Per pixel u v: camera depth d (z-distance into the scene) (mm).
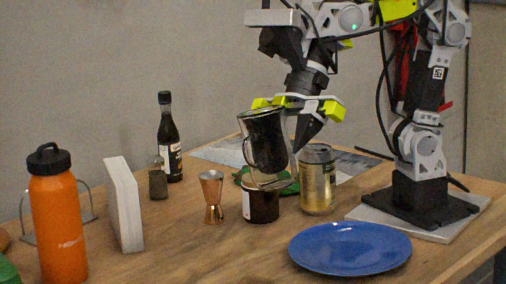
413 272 1319
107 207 1629
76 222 1310
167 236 1493
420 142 1439
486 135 2882
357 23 1334
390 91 1462
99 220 1572
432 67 1416
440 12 1399
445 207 1494
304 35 1318
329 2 1317
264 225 1516
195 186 1709
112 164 1492
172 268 1376
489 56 2791
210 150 1904
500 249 1559
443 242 1404
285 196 1637
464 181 1659
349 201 1597
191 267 1376
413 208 1481
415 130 1441
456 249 1385
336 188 1661
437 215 1464
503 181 2885
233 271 1356
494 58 2780
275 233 1482
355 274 1289
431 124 1440
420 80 1438
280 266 1364
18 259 1431
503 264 1597
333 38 1310
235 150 1896
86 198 1677
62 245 1301
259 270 1355
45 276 1326
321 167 1504
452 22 1394
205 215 1536
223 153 1881
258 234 1482
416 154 1446
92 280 1348
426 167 1460
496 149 2870
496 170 2892
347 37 1302
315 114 1293
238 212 1576
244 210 1528
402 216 1473
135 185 1401
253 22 1286
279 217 1546
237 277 1336
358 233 1442
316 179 1511
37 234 1306
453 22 1394
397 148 1468
